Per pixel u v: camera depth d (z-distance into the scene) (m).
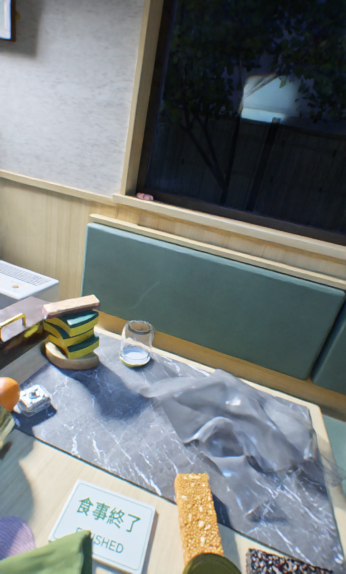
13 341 0.539
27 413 0.445
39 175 1.199
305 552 0.353
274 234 0.976
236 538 0.354
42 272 1.353
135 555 0.315
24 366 0.550
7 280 1.117
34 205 1.251
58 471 0.385
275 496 0.410
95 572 0.299
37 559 0.291
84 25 0.973
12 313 0.601
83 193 1.157
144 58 0.956
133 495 0.376
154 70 1.042
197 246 1.036
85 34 0.981
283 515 0.388
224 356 1.189
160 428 0.478
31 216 1.273
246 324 1.048
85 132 1.086
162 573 0.310
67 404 0.485
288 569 0.323
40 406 0.458
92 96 1.038
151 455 0.430
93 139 1.086
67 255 1.282
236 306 1.038
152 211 1.076
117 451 0.425
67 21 0.984
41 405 0.459
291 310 0.985
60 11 0.981
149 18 0.914
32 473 0.376
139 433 0.461
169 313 1.127
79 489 0.365
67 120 1.092
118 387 0.545
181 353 1.246
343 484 0.761
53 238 1.275
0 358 0.519
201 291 1.059
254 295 1.006
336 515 0.406
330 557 0.353
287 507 0.399
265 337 1.043
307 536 0.370
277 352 1.047
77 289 1.325
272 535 0.363
